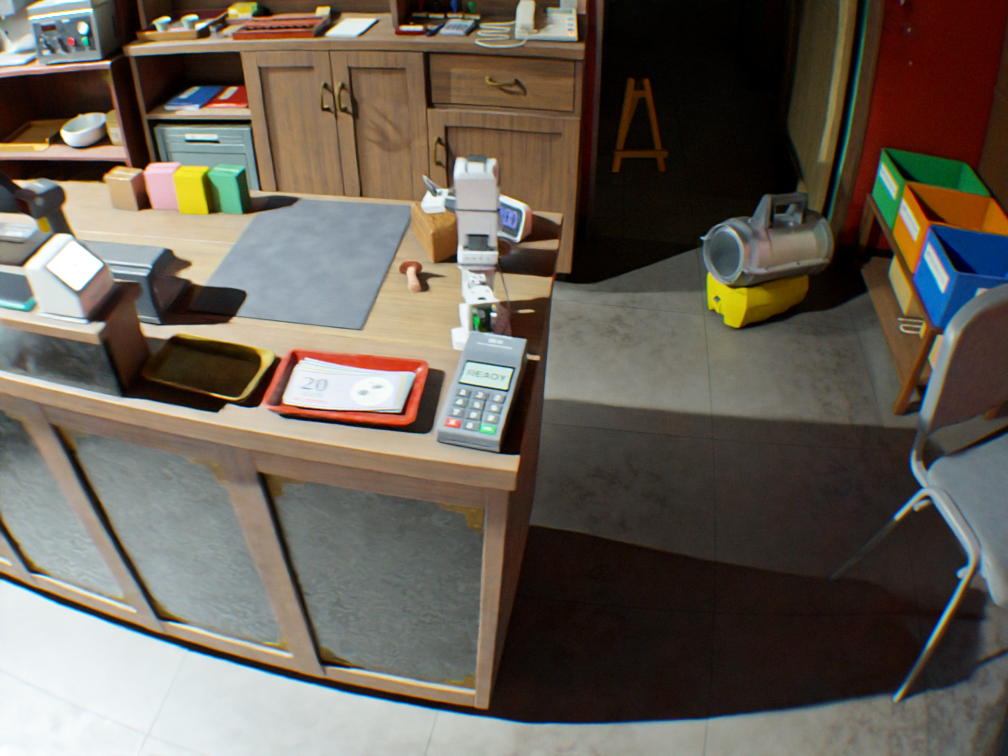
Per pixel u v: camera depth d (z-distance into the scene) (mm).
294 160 2662
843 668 1379
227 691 1520
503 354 998
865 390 2135
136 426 1084
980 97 2098
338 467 1009
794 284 2423
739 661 1465
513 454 922
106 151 2857
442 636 1252
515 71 2283
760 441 2027
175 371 1082
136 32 2690
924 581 1515
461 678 1345
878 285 2413
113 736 1400
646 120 3891
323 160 2633
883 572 1575
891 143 2336
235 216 1448
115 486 1234
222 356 1105
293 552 1196
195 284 1268
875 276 2459
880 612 1479
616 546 1797
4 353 1071
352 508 1078
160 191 1470
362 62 2374
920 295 1946
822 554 1668
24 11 2716
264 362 1087
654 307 2583
